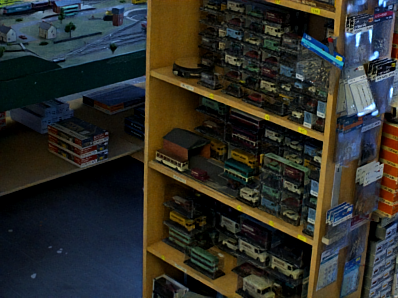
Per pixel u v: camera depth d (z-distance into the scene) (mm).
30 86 4000
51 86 4090
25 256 4060
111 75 4347
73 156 4611
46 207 4555
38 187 4778
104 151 4679
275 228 2917
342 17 2336
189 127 3183
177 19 2990
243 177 2903
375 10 2423
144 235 3181
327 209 2546
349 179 2589
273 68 2726
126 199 4698
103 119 5274
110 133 5067
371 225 2874
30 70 3994
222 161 3098
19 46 4136
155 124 3051
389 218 2800
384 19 2469
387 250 2896
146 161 3077
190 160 3084
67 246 4176
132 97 5500
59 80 4116
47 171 4524
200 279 3004
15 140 4895
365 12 2411
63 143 4653
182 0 2982
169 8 2948
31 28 4790
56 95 4127
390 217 2762
